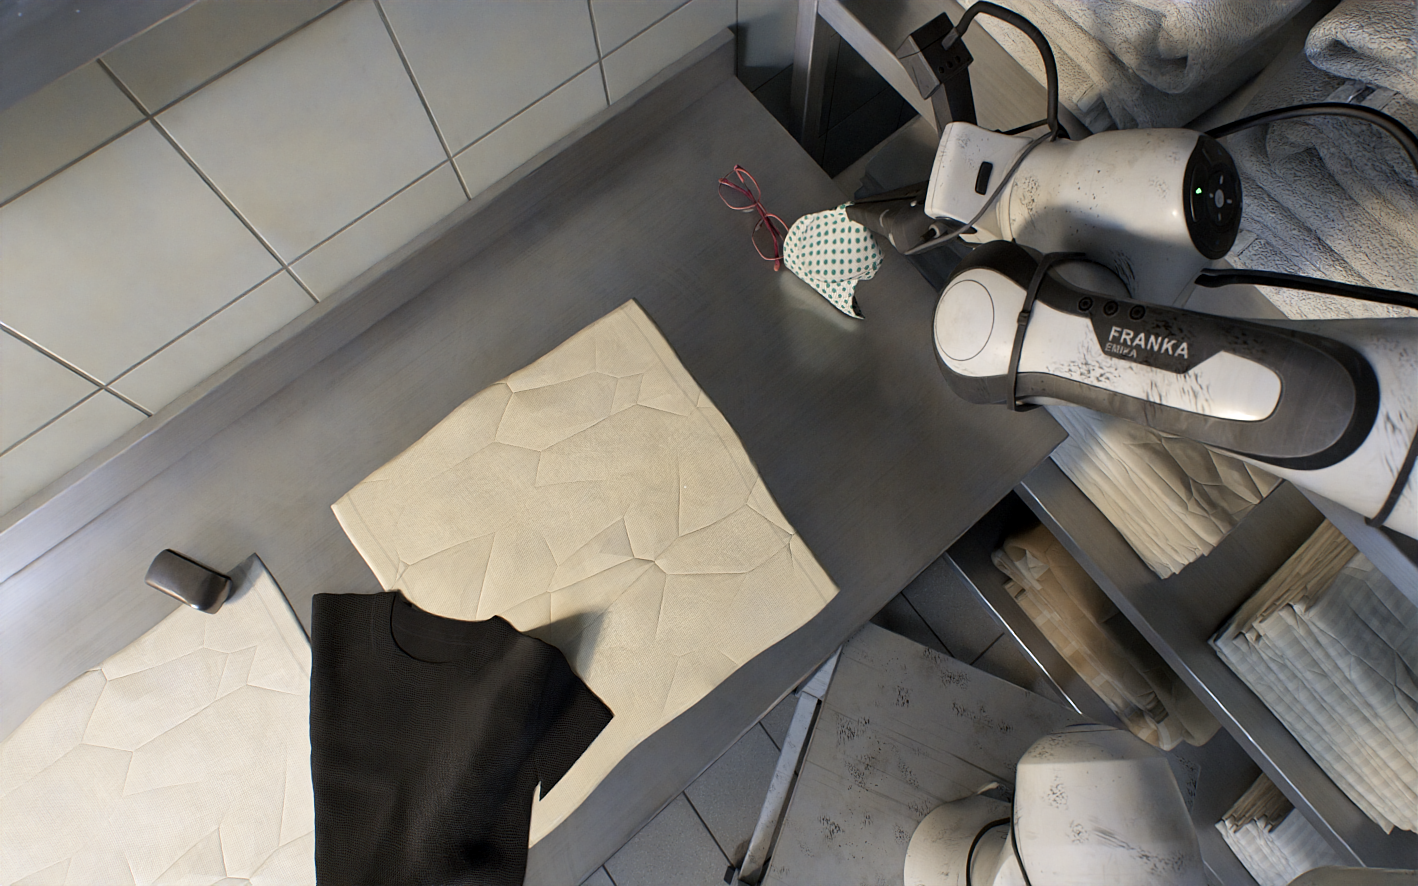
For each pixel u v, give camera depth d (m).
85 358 0.734
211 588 0.792
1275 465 0.397
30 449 0.765
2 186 0.588
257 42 0.634
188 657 0.806
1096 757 0.491
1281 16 0.703
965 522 0.844
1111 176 0.513
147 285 0.723
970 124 0.576
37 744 0.781
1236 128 0.558
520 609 0.819
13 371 0.697
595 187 0.981
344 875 0.719
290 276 0.822
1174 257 0.500
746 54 1.055
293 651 0.807
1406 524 0.383
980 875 0.629
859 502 0.852
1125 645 1.275
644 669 0.799
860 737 0.853
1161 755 0.503
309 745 0.779
